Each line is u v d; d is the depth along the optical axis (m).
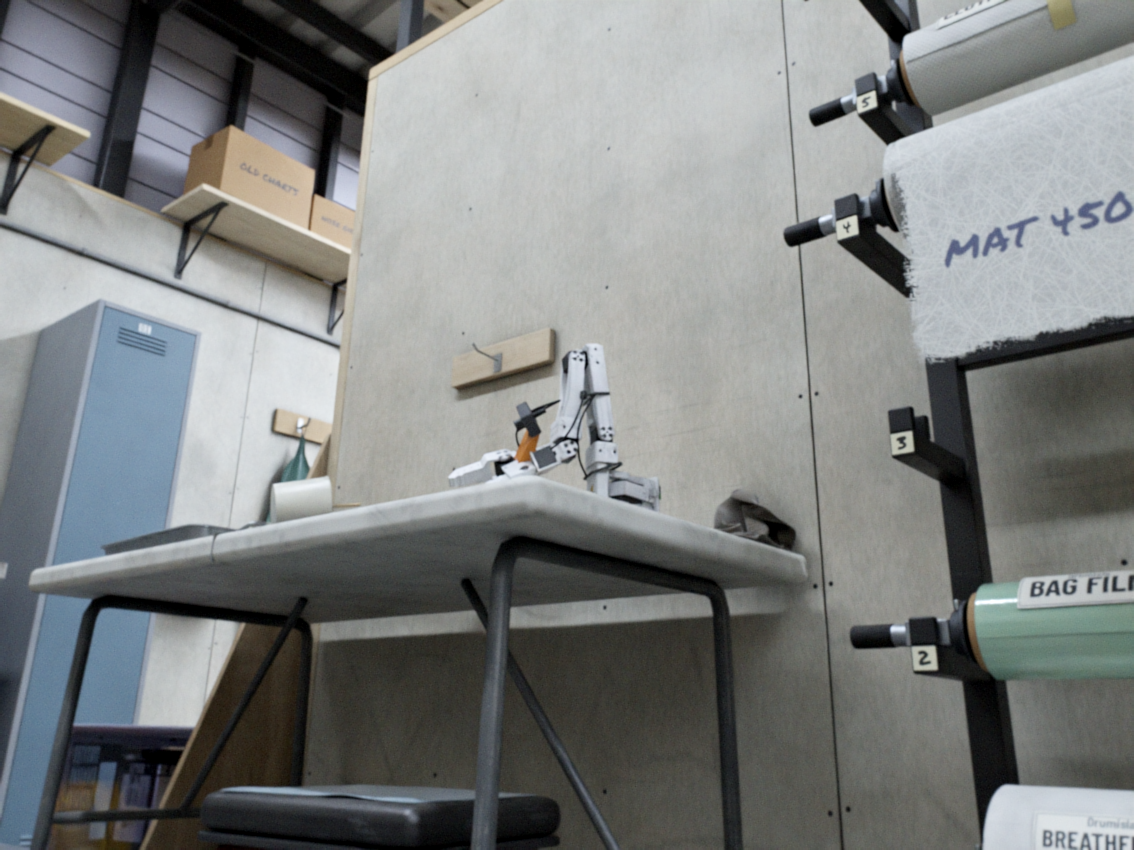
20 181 3.573
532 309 2.075
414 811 1.094
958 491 1.272
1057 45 1.192
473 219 2.294
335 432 2.410
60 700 2.969
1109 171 0.967
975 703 1.187
